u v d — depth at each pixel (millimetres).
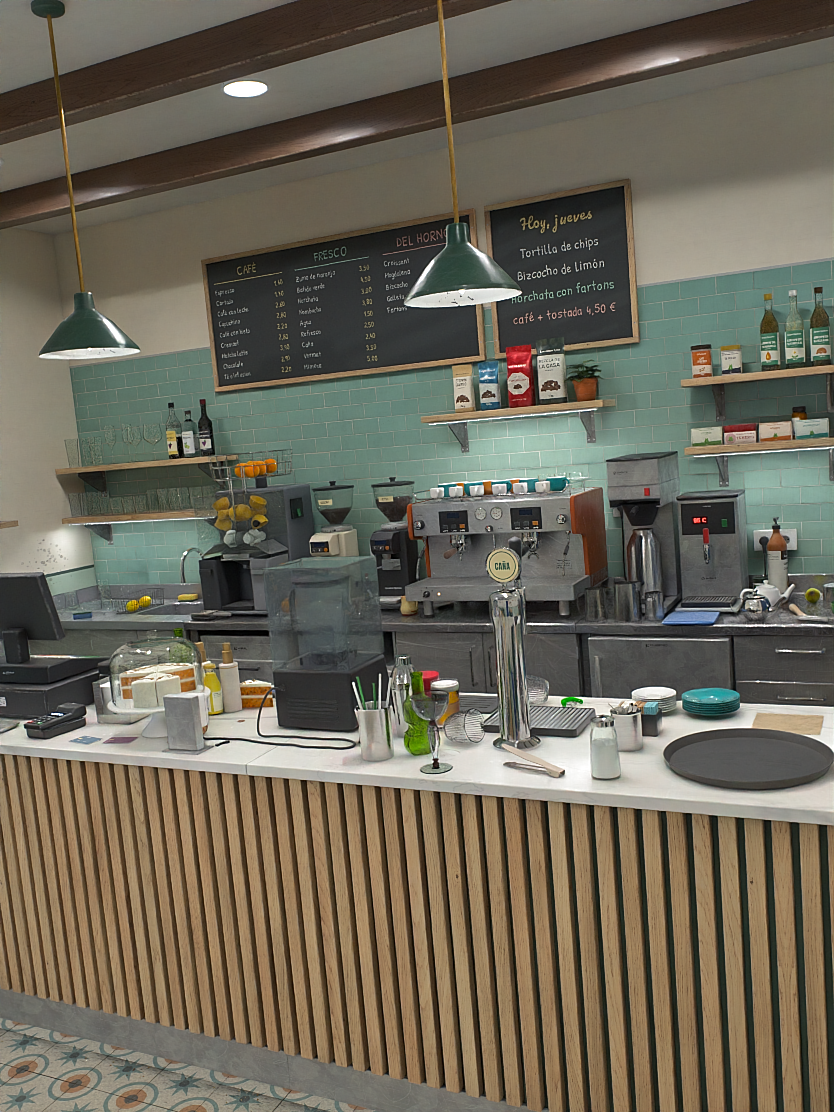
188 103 3750
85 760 2747
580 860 2192
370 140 3942
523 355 4497
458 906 2343
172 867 2711
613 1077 2235
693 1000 2129
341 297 4949
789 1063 2058
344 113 3911
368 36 2941
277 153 4062
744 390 4221
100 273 5592
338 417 5076
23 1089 2771
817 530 4177
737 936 2066
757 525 4277
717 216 4167
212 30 3088
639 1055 2200
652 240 4293
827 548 4171
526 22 3266
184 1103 2652
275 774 2474
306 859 2513
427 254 4722
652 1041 2212
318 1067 2618
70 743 2830
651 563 4064
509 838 2259
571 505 4067
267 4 2969
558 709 2699
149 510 5687
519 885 2266
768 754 2244
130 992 2851
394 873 2406
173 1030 2824
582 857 2189
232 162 4158
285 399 5194
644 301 4344
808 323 4078
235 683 3010
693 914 2129
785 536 4216
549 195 4426
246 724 2869
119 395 5659
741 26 3266
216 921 2673
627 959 2179
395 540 4647
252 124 4057
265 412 5258
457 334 4716
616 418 4470
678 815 2083
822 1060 2028
